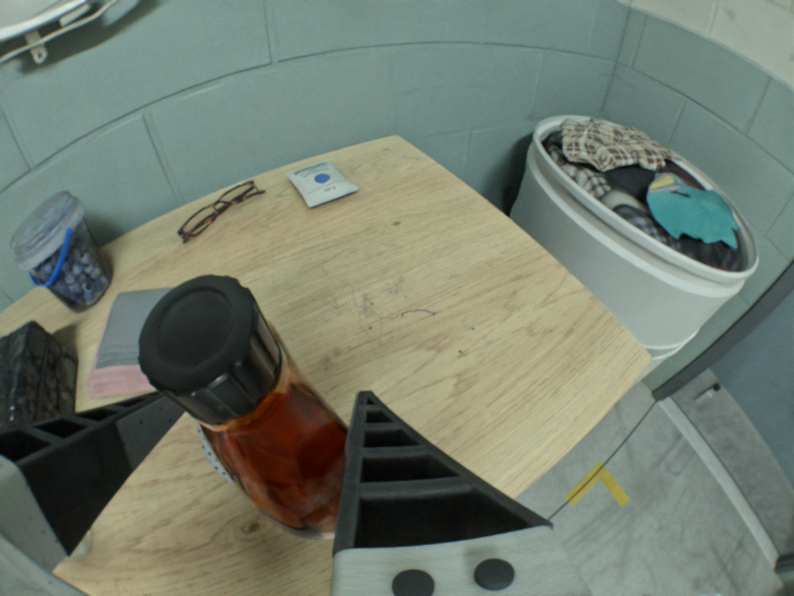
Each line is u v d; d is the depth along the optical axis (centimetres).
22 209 26.4
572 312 33.2
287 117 46.6
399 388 27.8
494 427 25.6
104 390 24.2
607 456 97.9
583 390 27.5
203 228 38.0
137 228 41.1
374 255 37.5
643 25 59.3
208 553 17.5
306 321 31.7
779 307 58.1
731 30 37.4
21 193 25.1
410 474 5.7
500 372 28.8
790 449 54.9
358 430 6.8
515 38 55.0
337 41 41.1
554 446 24.3
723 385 83.6
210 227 40.6
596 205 44.7
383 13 40.7
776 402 61.9
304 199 44.3
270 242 38.7
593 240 47.7
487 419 26.1
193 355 5.7
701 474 87.2
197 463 22.1
